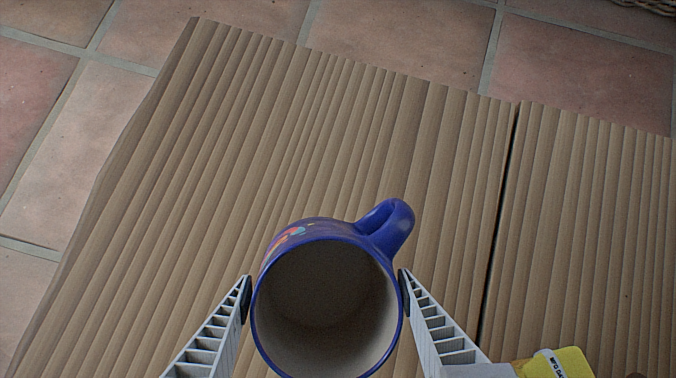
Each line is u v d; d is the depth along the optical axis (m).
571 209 0.472
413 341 0.420
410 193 0.468
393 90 0.508
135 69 1.127
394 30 1.204
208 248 0.439
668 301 0.446
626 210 0.475
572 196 0.477
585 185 0.482
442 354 0.213
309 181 0.467
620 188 0.483
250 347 0.411
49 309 0.414
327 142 0.483
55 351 0.403
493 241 0.468
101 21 1.167
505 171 0.496
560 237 0.462
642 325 0.437
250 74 0.505
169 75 0.499
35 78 1.103
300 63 0.513
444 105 0.505
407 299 0.269
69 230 0.987
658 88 1.184
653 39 1.235
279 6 1.211
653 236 0.467
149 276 0.428
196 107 0.488
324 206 0.459
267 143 0.479
